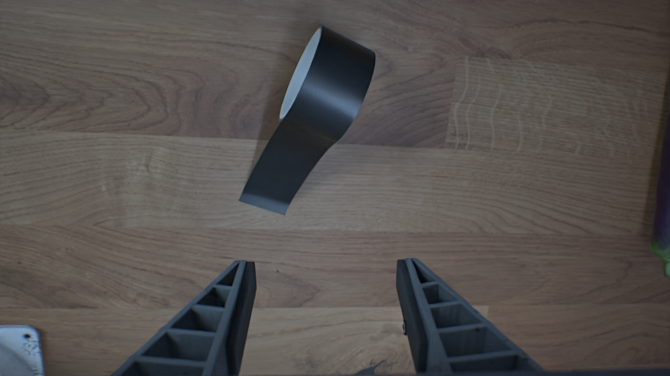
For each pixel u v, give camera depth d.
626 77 0.406
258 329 0.433
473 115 0.398
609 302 0.480
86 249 0.387
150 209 0.384
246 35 0.354
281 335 0.438
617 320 0.489
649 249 0.466
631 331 0.496
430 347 0.098
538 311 0.471
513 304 0.464
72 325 0.406
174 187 0.382
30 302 0.395
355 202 0.407
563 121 0.411
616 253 0.462
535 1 0.375
